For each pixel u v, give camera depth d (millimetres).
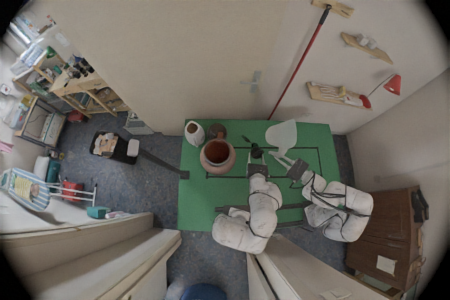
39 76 996
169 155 1707
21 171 701
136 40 552
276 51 758
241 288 1197
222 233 372
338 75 845
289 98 1198
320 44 650
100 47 539
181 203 871
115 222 832
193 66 754
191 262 1301
